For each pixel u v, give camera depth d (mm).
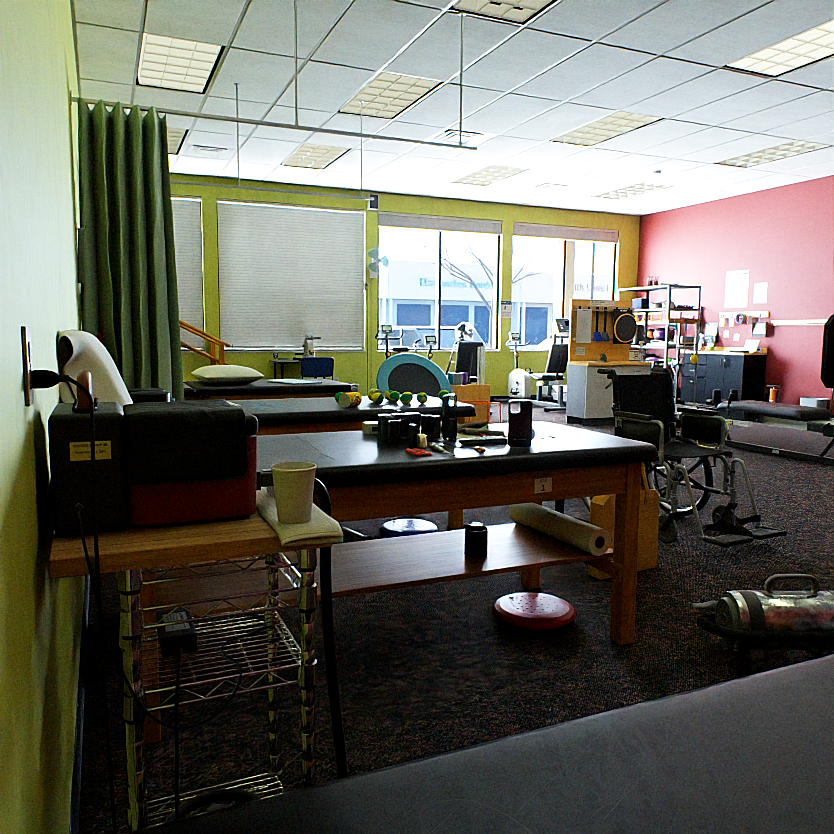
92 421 1071
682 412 4433
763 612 2406
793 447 7390
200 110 6925
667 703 1287
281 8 4706
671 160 8726
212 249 9965
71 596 1967
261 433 3500
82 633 2489
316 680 1251
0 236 823
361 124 6614
